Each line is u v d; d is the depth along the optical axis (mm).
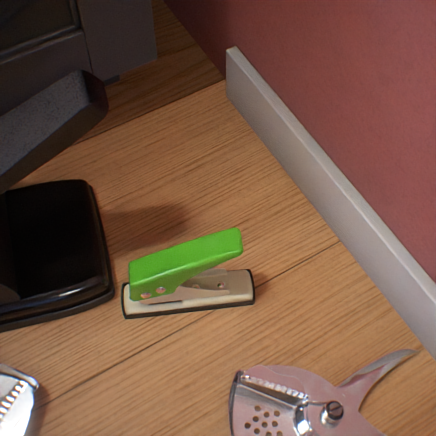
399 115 501
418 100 475
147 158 685
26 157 491
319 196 641
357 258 628
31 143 491
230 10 664
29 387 536
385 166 546
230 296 598
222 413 556
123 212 651
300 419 546
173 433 546
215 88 737
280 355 583
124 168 678
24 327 588
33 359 573
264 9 606
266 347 587
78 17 589
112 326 591
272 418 552
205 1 705
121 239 636
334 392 554
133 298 575
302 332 595
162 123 709
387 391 571
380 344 592
